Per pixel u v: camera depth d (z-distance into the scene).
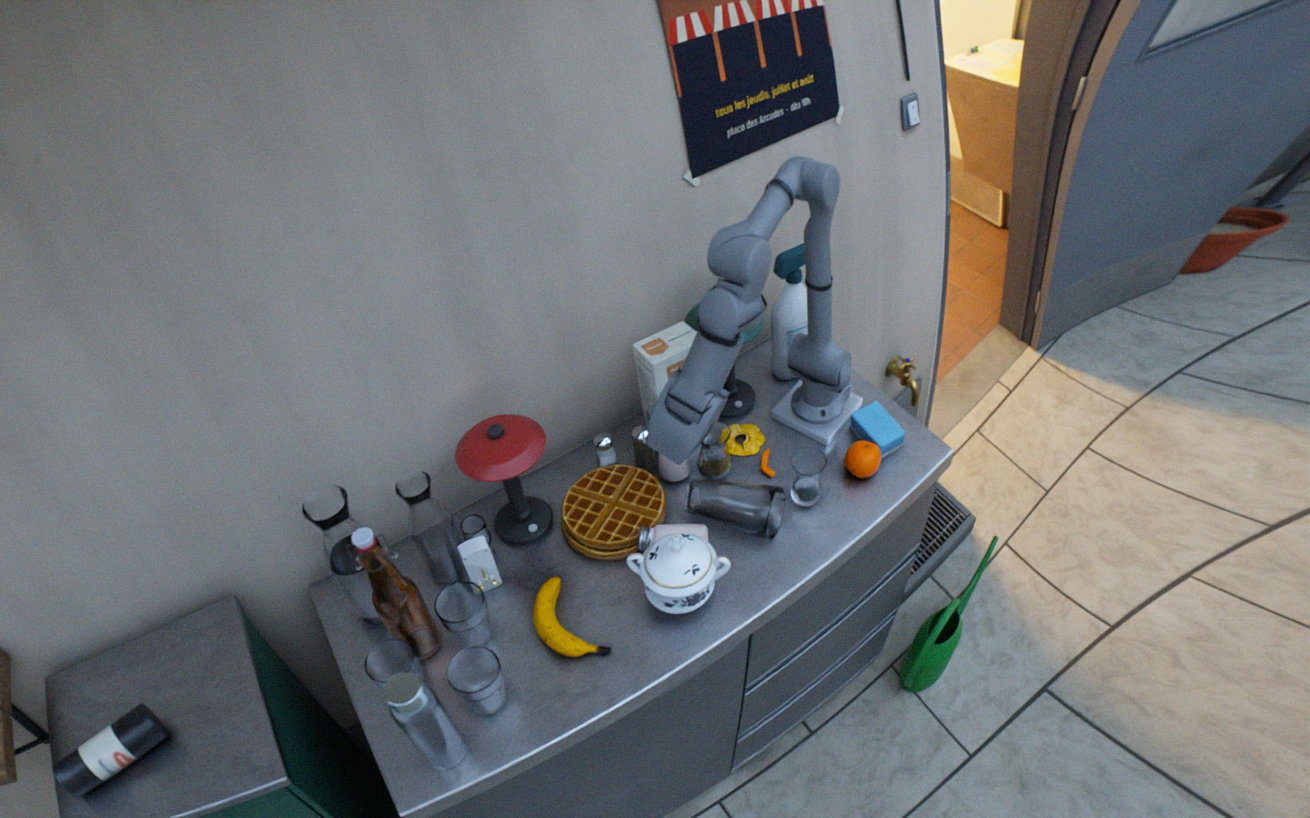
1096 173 1.707
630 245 1.230
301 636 1.407
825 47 1.164
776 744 1.595
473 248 1.131
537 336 1.253
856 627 1.308
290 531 1.271
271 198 0.987
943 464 1.072
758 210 0.928
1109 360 1.956
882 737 1.452
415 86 0.978
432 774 0.983
